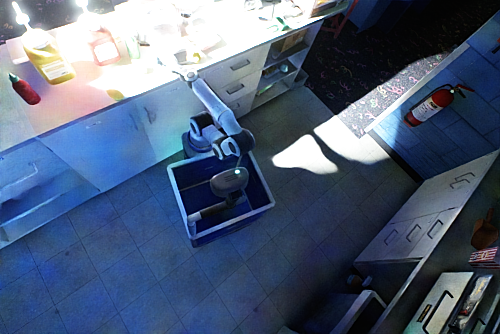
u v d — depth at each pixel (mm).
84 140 1309
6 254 1686
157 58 1287
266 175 2326
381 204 2423
